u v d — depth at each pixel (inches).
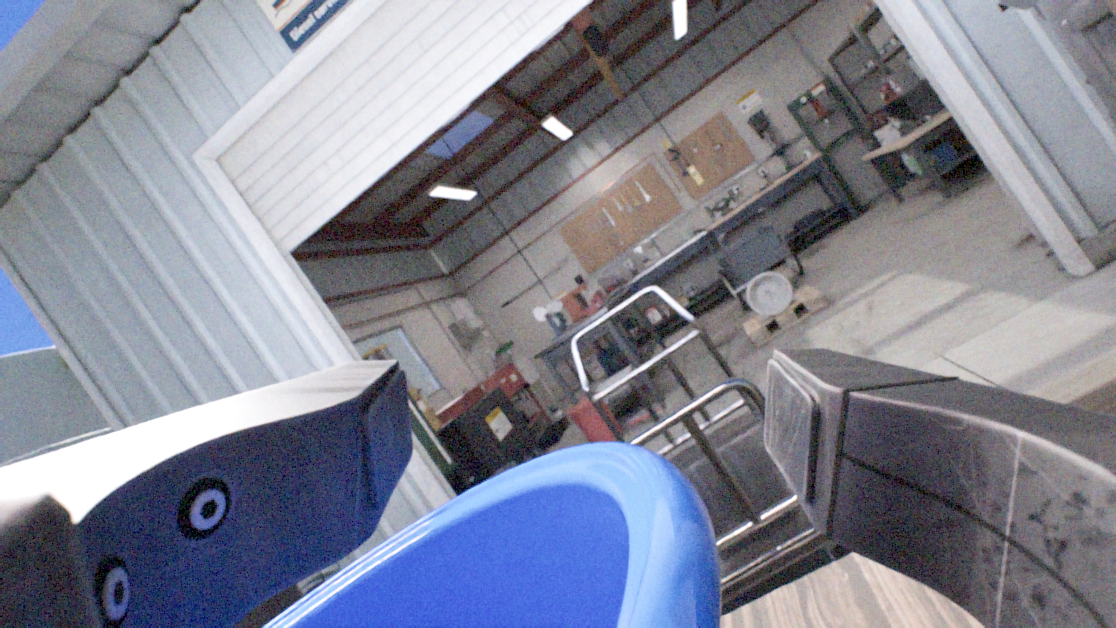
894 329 125.93
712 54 312.51
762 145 311.29
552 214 338.69
